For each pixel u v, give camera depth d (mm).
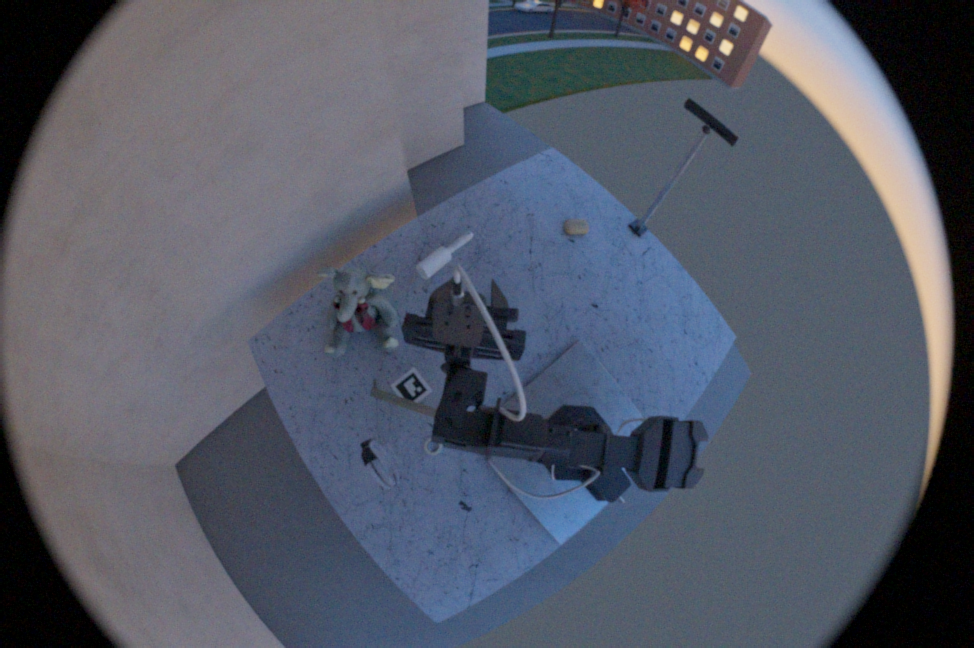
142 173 336
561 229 966
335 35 436
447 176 2026
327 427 754
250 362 1253
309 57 450
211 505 1236
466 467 729
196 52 231
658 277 915
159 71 189
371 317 783
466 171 2044
